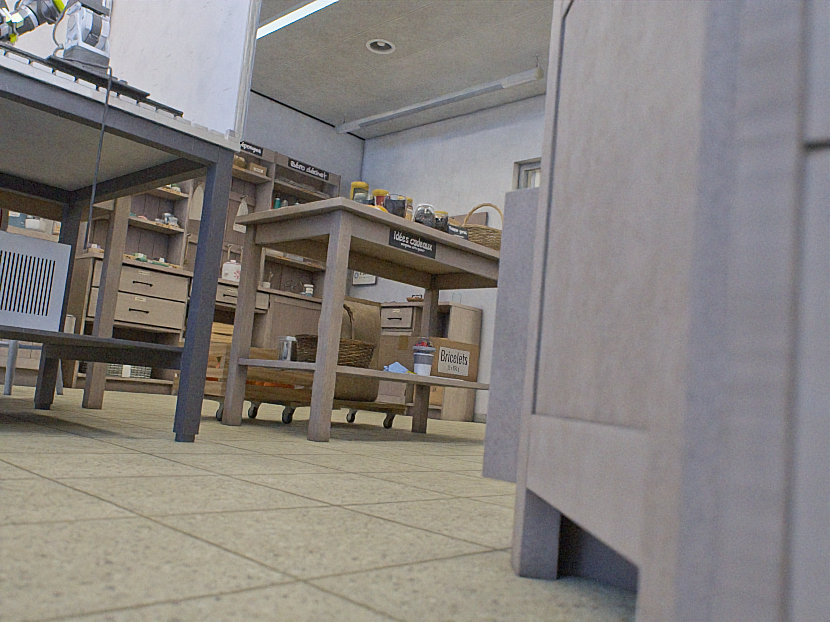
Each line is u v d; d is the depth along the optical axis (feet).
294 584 2.044
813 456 0.706
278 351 8.582
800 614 0.694
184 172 6.450
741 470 0.747
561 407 2.072
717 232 1.172
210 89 6.782
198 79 6.957
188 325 6.002
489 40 15.653
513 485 5.031
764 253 0.763
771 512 0.722
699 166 1.211
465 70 17.194
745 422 0.751
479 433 12.361
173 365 6.073
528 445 2.432
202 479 3.895
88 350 7.269
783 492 0.718
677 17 1.378
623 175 1.686
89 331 16.338
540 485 2.187
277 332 18.612
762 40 0.798
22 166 7.361
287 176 20.376
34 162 7.166
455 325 17.580
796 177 0.754
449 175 19.940
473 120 19.622
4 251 6.010
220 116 6.581
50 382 8.045
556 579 2.403
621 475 1.452
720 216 1.173
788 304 0.740
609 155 1.824
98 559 2.107
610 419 1.602
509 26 14.990
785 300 0.742
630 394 1.485
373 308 11.278
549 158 2.548
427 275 10.838
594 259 1.870
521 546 2.394
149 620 1.639
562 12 2.588
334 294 7.358
